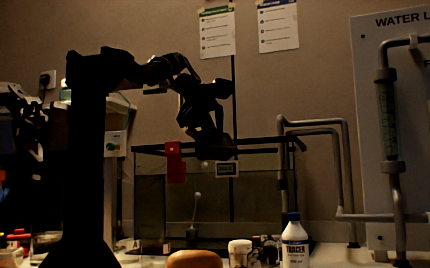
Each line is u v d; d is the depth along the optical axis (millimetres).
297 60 1368
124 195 1536
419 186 898
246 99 1414
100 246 457
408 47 934
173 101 1515
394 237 902
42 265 460
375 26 976
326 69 1330
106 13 1682
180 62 820
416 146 910
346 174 1162
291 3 1401
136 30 1617
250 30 1443
